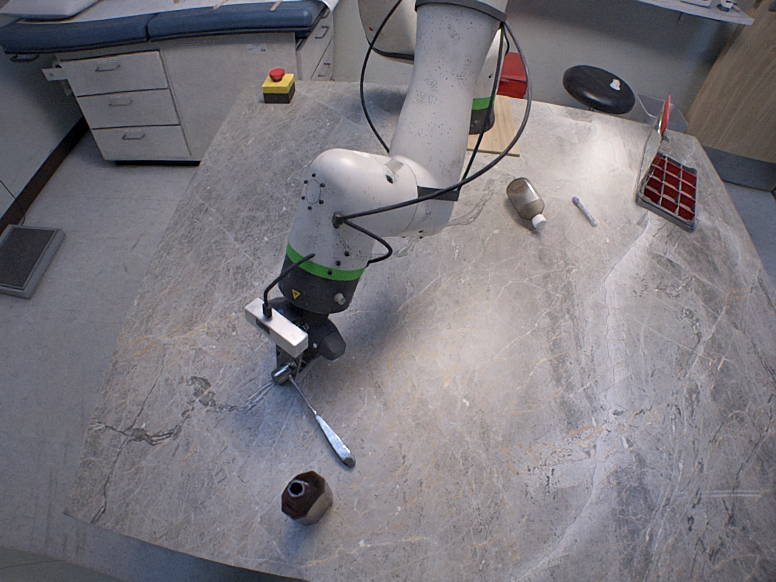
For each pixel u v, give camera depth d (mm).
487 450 606
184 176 2016
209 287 748
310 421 624
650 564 498
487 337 710
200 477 566
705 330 724
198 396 635
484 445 610
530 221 859
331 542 528
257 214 848
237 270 770
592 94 1651
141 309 717
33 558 915
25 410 1307
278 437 608
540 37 1898
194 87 1628
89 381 1401
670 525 528
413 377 668
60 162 2107
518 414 637
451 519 549
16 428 1265
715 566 491
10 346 1451
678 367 680
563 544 525
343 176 467
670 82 1925
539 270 790
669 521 532
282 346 534
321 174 474
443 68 519
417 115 543
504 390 659
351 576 502
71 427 1294
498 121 1035
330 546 524
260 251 796
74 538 1084
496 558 517
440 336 709
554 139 1023
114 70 1528
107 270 1687
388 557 519
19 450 1221
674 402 643
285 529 534
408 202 459
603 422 628
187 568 1081
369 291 754
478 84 893
